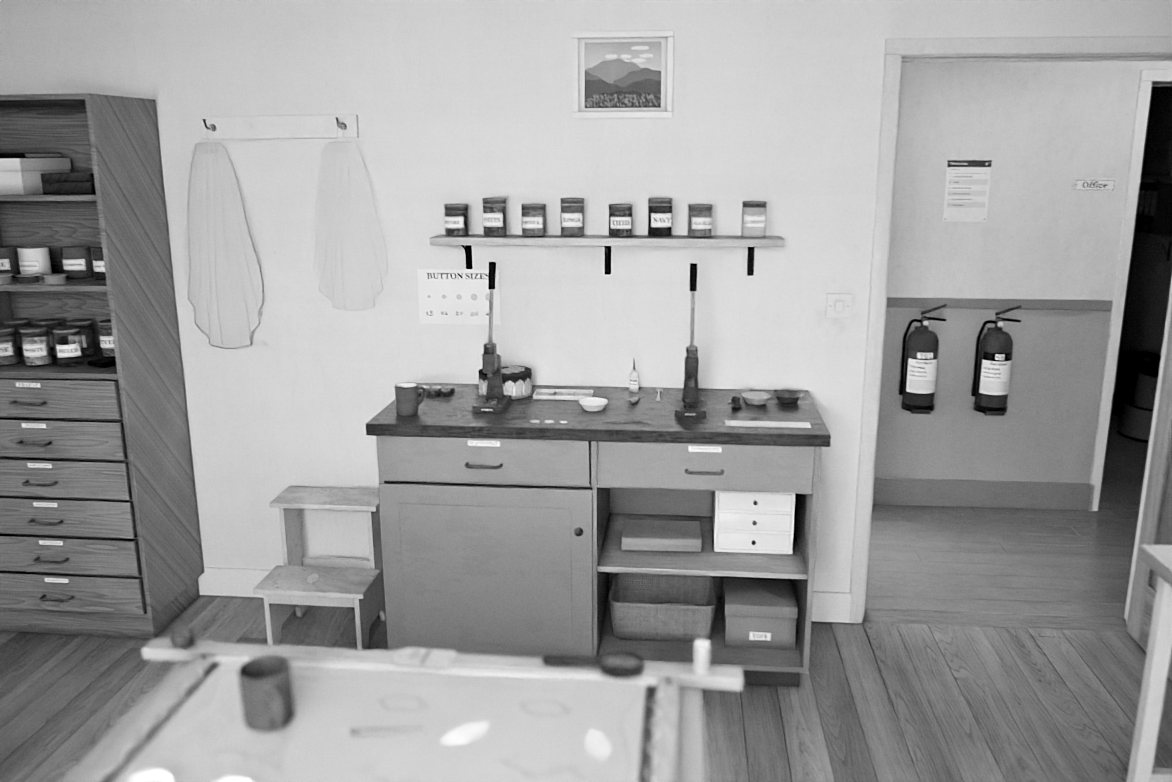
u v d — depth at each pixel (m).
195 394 3.738
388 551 3.196
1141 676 3.286
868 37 3.194
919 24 3.169
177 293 3.648
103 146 3.164
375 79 3.386
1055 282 4.587
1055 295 4.602
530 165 3.404
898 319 4.702
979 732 2.977
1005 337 4.521
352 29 3.353
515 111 3.365
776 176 3.330
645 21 3.252
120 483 3.384
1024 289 4.609
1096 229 4.512
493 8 3.291
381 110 3.410
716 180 3.353
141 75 3.464
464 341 3.580
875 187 3.306
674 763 1.530
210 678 1.781
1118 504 4.900
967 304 4.637
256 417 3.736
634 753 1.555
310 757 1.547
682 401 3.243
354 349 3.630
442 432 3.056
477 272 3.509
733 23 3.226
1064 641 3.530
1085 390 4.693
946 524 4.650
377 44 3.357
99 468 3.378
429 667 1.818
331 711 1.675
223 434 3.767
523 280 3.504
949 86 4.428
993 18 3.142
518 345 3.564
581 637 3.200
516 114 3.367
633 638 3.348
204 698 1.715
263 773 1.506
